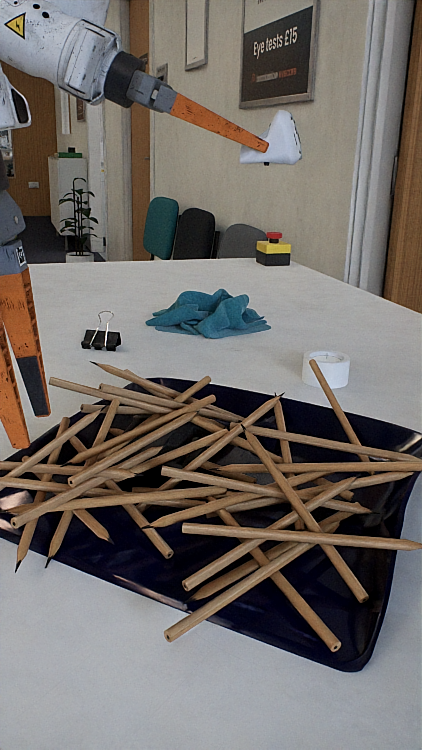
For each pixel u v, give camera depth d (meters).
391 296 1.864
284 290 1.405
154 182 4.049
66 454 0.614
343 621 0.424
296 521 0.509
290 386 0.848
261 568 0.439
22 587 0.456
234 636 0.415
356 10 1.699
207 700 0.367
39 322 1.113
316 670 0.390
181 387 0.730
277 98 2.203
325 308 1.258
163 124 3.736
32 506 0.476
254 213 2.518
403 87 1.738
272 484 0.526
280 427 0.598
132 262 1.684
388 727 0.353
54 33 0.791
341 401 0.802
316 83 1.965
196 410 0.636
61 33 0.789
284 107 2.190
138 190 4.794
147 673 0.385
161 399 0.609
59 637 0.411
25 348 0.529
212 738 0.344
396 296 1.869
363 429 0.642
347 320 1.176
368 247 1.839
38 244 7.426
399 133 1.856
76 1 0.833
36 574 0.470
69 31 0.789
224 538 0.504
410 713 0.362
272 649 0.405
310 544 0.467
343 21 1.791
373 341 1.053
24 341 0.527
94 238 6.962
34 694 0.368
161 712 0.359
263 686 0.378
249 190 2.549
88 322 1.120
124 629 0.419
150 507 0.543
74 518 0.531
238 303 1.083
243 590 0.423
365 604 0.433
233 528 0.466
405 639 0.416
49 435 0.612
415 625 0.429
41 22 0.789
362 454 0.563
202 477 0.508
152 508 0.541
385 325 1.149
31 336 0.525
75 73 0.755
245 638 0.414
